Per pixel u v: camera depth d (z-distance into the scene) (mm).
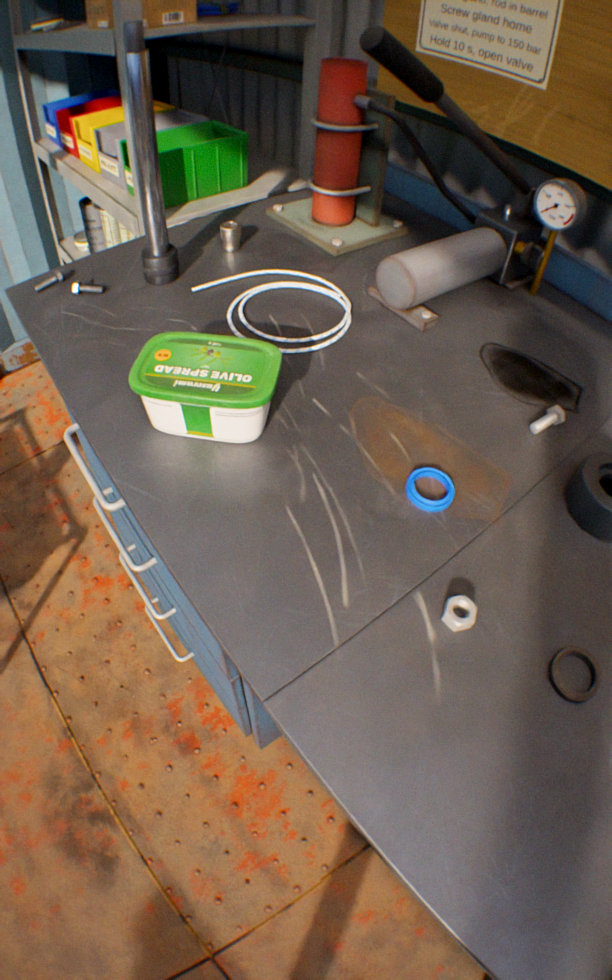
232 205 935
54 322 612
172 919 869
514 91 570
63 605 1320
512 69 550
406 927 867
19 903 844
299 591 401
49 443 1671
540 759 320
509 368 578
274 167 1058
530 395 551
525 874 270
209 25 649
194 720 1156
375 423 514
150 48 1280
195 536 429
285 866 957
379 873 948
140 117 492
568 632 380
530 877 268
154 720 1150
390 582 408
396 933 860
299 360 570
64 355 571
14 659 1215
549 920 247
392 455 489
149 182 557
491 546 430
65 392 532
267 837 996
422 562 420
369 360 575
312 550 424
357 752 327
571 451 502
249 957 824
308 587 404
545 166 637
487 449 499
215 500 452
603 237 658
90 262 706
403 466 482
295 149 1113
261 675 359
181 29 631
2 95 1195
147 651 1257
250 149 1142
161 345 487
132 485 459
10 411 1762
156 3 623
